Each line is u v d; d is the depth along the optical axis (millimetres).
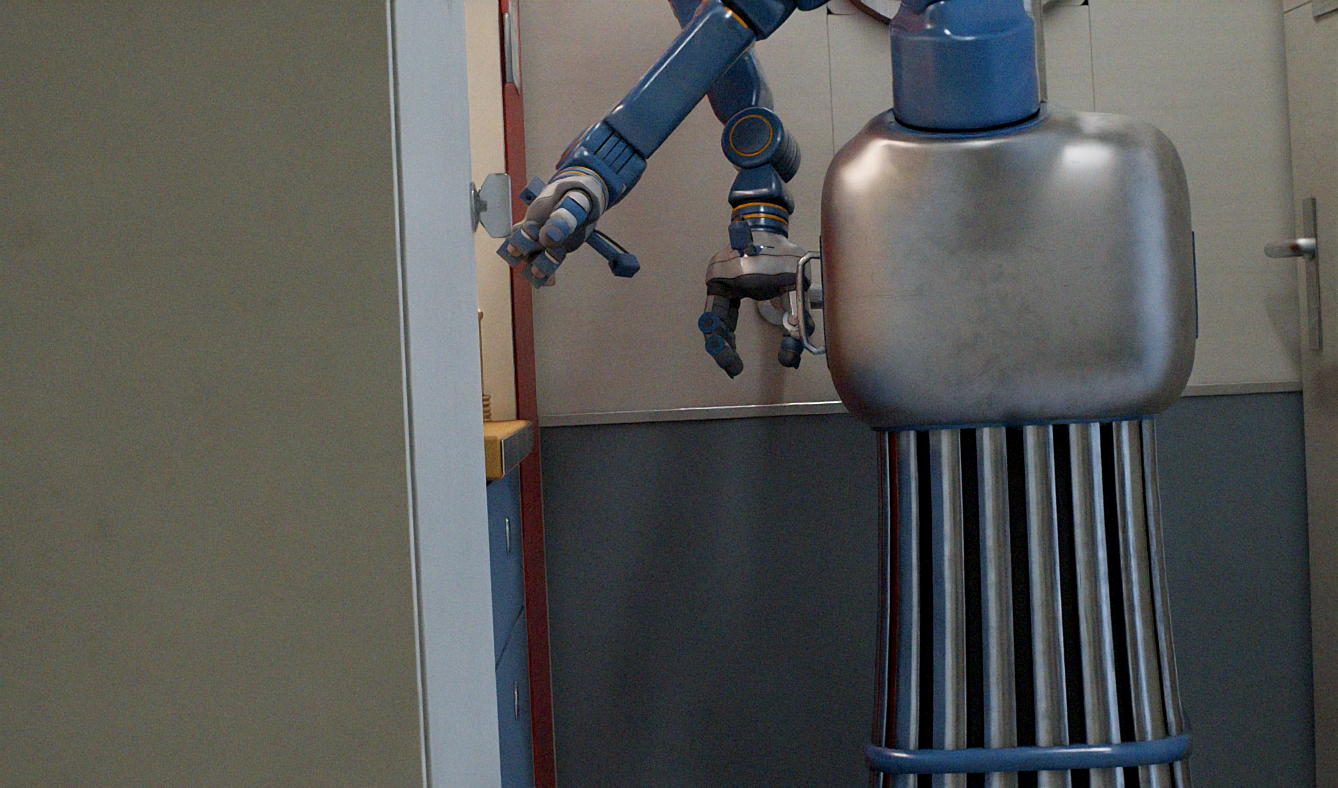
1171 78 3440
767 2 2893
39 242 1432
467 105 2118
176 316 1433
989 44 2572
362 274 1434
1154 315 2593
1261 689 3448
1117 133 2607
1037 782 2641
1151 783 2630
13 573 1433
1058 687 2635
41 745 1434
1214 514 3445
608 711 3438
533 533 3091
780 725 3441
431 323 1619
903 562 2673
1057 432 2660
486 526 2118
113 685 1435
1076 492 2637
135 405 1433
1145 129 2625
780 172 2966
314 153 1433
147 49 1431
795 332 2884
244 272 1433
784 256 2904
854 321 2636
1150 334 2593
